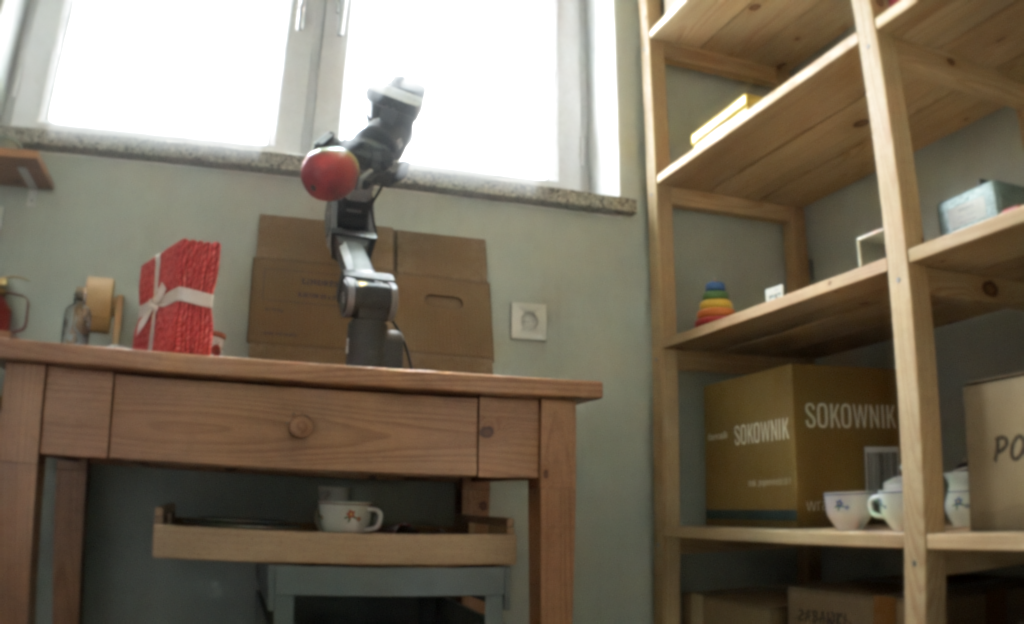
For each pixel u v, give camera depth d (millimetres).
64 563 1318
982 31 1206
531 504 1228
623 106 2012
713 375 1933
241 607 1494
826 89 1437
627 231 1939
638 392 1860
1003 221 982
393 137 1245
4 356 969
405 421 1163
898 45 1252
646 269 1934
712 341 1739
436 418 1178
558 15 2190
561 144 2105
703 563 1823
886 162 1198
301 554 1135
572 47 2182
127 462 1143
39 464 995
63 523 1331
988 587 1178
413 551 1187
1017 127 1444
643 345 1889
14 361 994
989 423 1050
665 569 1719
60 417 1011
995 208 1044
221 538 1104
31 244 1503
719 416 1739
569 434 1229
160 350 1094
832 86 1424
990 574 1409
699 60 2047
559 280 1855
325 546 1148
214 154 1628
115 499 1461
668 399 1806
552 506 1198
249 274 1637
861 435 1524
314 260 1653
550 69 2168
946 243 1076
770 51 2036
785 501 1484
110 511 1453
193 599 1468
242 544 1111
